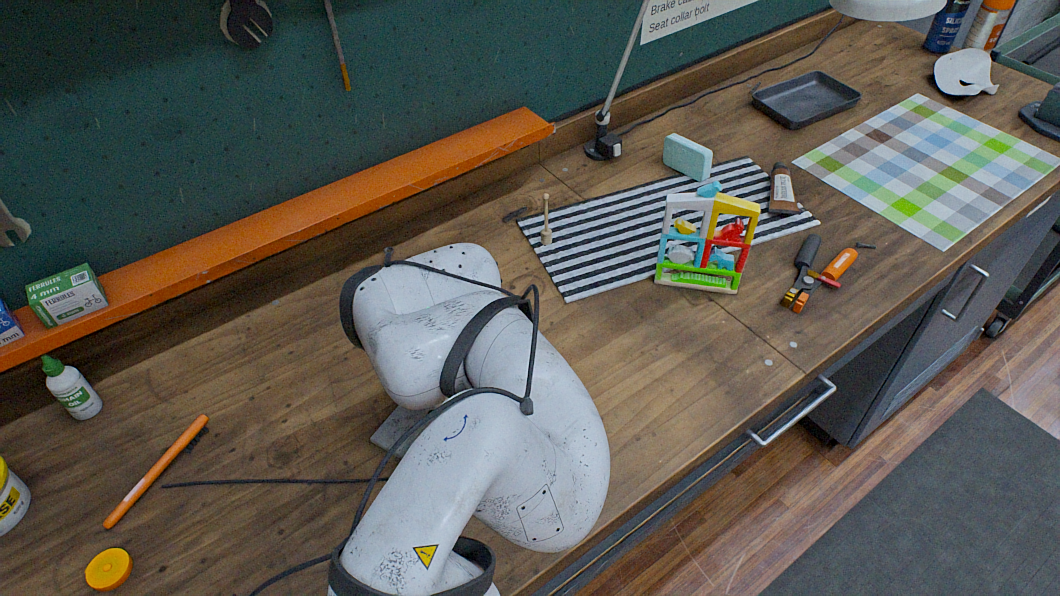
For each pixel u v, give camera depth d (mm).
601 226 1281
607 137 1412
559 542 546
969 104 1580
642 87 1510
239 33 904
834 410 1857
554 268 1203
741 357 1065
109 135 897
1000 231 1305
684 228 1084
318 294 1171
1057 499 1840
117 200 953
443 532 450
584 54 1335
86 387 974
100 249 979
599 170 1412
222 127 984
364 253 1242
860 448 1964
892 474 1904
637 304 1146
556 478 522
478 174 1343
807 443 1978
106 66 848
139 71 874
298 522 882
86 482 924
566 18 1254
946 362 1986
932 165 1412
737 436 1008
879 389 1695
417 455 493
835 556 1741
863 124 1522
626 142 1483
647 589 1694
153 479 911
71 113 855
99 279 995
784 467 1925
